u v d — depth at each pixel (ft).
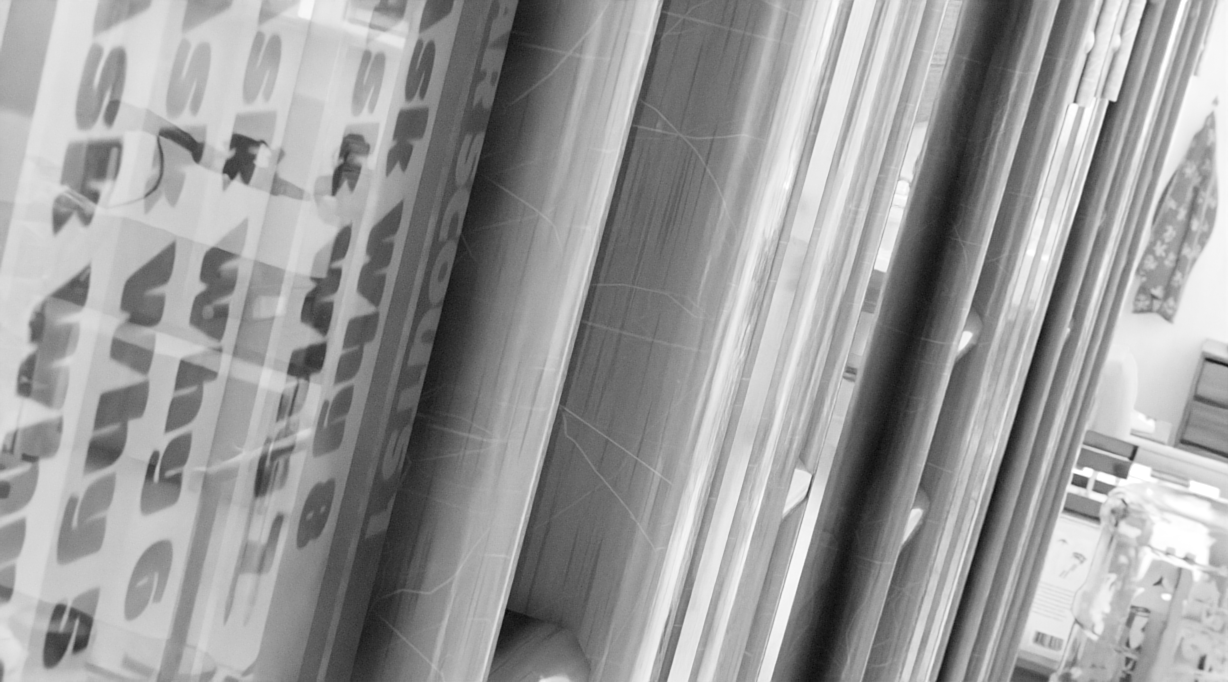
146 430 0.853
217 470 0.942
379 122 0.966
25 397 0.742
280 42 0.882
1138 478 21.988
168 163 0.806
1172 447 29.273
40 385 0.749
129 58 0.741
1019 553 4.211
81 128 0.725
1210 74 30.005
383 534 1.133
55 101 0.705
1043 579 13.742
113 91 0.738
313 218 0.928
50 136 0.708
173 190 0.816
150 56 0.755
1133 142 3.856
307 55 0.912
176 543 0.929
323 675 1.111
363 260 1.015
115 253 0.788
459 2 1.035
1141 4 2.706
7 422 0.736
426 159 1.067
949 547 2.711
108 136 0.744
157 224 0.812
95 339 0.777
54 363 0.754
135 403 0.838
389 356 1.082
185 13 0.785
